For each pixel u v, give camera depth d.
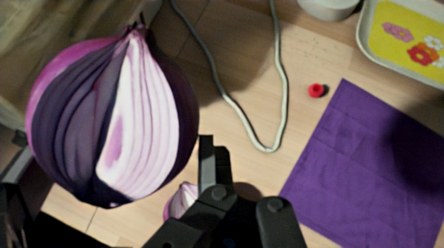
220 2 0.535
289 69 0.494
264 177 0.435
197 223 0.105
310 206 0.422
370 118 0.469
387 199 0.427
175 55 0.496
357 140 0.456
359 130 0.462
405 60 0.505
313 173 0.438
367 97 0.481
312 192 0.429
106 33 0.410
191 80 0.482
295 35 0.516
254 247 0.116
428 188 0.435
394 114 0.472
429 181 0.438
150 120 0.129
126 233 0.404
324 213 0.419
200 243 0.096
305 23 0.526
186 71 0.487
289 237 0.101
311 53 0.506
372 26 0.526
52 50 0.305
